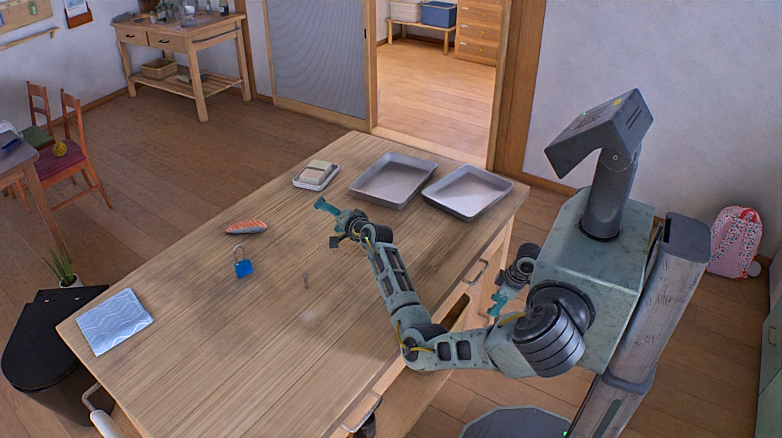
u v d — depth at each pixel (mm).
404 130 3940
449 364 923
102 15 4245
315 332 1153
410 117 4145
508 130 3186
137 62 4816
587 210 850
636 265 792
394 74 5021
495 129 3197
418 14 5575
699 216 2700
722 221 2367
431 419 1874
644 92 2553
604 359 844
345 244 1423
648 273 830
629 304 756
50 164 2615
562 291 793
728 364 2008
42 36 3780
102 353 1067
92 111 4469
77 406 1581
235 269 1293
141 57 4835
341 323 1177
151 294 1241
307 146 3722
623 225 884
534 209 3050
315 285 1284
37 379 1404
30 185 2219
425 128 3972
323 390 1019
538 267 849
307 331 1155
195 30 3647
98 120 4272
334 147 1904
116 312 1173
